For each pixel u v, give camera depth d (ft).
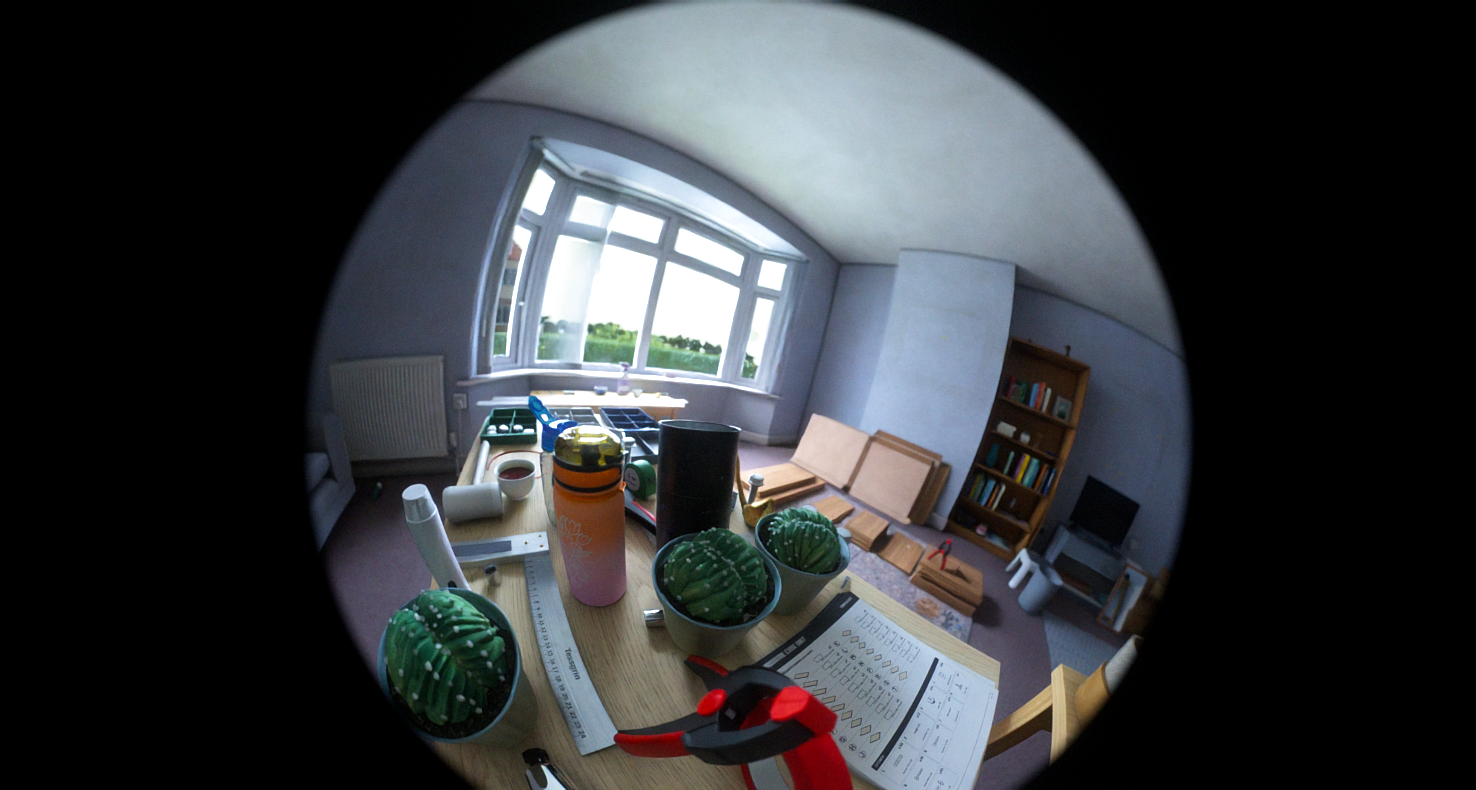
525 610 0.643
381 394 1.750
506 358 4.571
